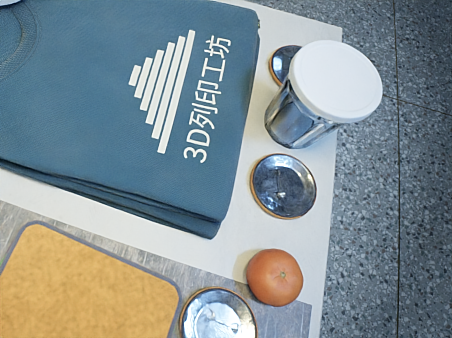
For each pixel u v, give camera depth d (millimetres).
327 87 335
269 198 392
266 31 498
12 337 333
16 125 397
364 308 1038
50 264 362
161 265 369
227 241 379
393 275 1076
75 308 344
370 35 1476
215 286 360
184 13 460
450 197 1180
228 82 417
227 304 347
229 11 457
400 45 1455
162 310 344
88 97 410
